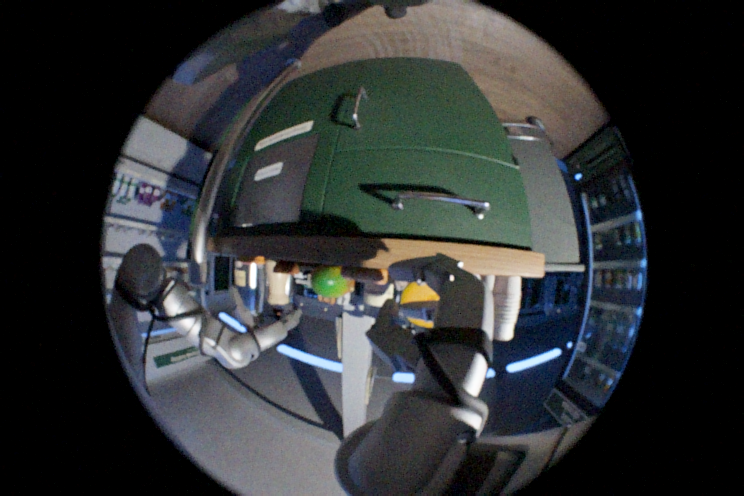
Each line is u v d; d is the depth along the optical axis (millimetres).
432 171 219
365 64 271
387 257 205
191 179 554
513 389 1019
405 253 201
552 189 345
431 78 229
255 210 278
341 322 648
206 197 224
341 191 240
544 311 2774
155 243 446
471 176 208
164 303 61
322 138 257
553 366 975
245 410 671
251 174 294
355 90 259
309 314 3993
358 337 622
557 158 464
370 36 180
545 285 2930
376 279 239
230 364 131
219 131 525
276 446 437
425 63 236
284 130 283
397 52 265
